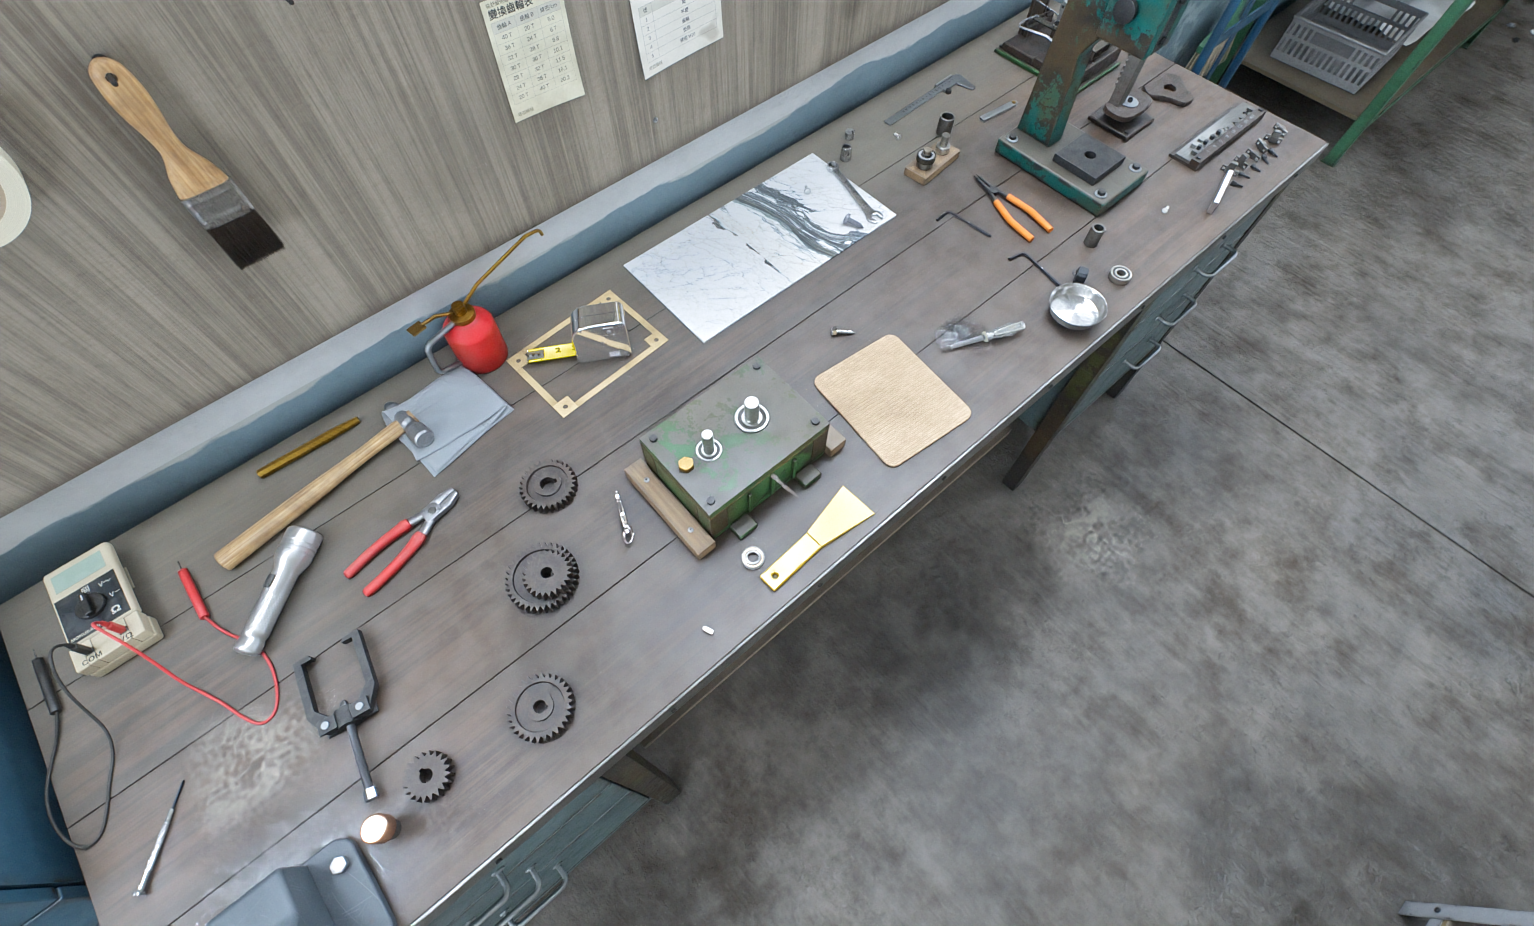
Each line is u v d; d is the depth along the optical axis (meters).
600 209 1.171
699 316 1.155
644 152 1.108
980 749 1.631
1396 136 2.680
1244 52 2.148
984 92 1.444
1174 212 1.273
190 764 0.831
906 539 1.886
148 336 0.805
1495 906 1.478
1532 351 2.183
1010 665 1.724
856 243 1.238
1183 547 1.872
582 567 0.948
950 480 1.720
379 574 0.932
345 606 0.923
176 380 0.861
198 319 0.829
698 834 1.549
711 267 1.207
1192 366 2.160
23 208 0.610
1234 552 1.865
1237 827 1.552
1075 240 1.240
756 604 0.922
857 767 1.614
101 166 0.674
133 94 0.622
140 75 0.648
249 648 0.868
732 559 0.953
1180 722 1.658
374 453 1.018
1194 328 2.232
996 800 1.580
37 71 0.602
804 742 1.640
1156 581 1.827
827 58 1.240
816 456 1.014
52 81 0.612
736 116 1.189
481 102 0.879
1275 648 1.742
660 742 1.642
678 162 1.216
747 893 1.495
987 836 1.545
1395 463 1.993
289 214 0.817
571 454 1.033
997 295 1.179
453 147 0.894
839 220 1.261
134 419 0.859
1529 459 1.997
